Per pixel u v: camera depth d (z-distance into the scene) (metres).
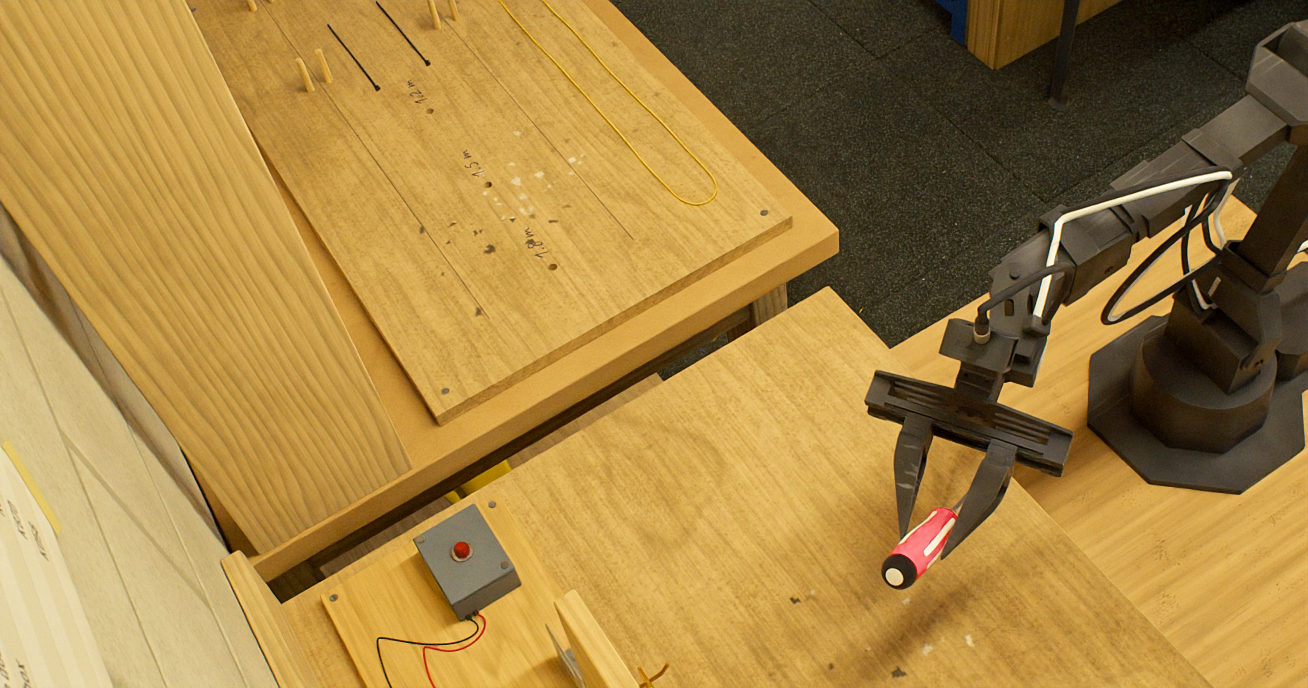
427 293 1.352
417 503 1.363
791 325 1.297
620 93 1.490
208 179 0.919
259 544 1.203
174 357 1.007
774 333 1.293
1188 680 1.049
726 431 1.235
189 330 0.998
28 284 0.937
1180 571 1.286
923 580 1.125
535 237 1.379
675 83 1.515
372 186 1.450
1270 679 1.215
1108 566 1.297
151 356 0.995
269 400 1.091
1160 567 1.290
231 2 1.669
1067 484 1.354
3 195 0.845
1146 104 2.635
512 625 1.132
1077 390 1.417
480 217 1.404
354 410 1.154
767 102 2.764
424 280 1.362
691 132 1.441
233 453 1.109
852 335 1.281
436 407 1.267
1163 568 1.289
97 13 0.800
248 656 0.969
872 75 2.773
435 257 1.379
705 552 1.164
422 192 1.436
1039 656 1.075
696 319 1.330
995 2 2.616
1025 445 0.989
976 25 2.711
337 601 1.165
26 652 0.456
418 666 1.120
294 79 1.569
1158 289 1.481
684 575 1.154
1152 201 1.037
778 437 1.224
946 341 0.938
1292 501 1.314
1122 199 1.003
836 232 1.362
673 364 2.403
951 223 2.517
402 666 1.122
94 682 0.518
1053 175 2.556
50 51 0.800
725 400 1.255
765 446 1.220
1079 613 1.092
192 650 0.771
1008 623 1.094
